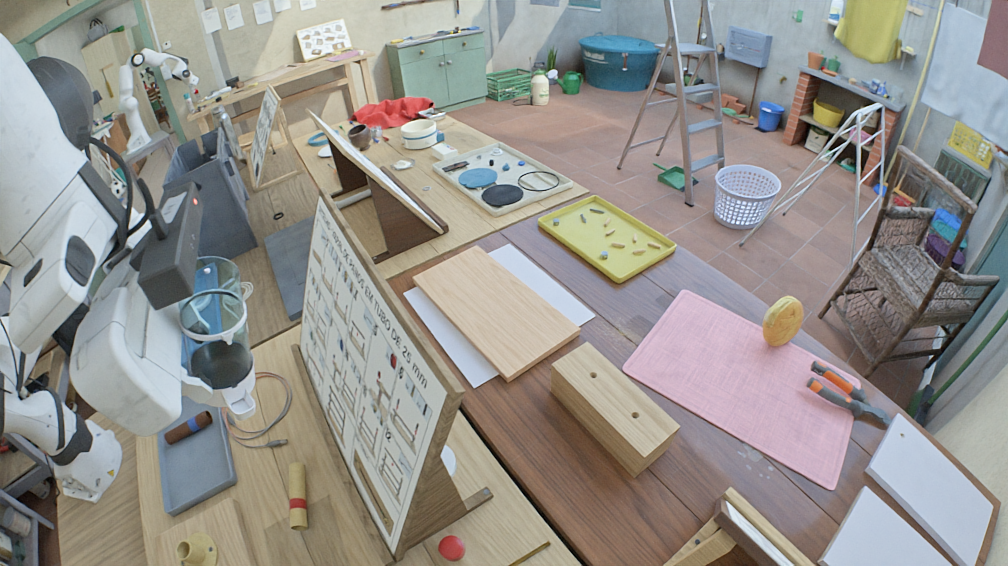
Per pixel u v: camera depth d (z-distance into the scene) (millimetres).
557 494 528
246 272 895
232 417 607
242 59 2624
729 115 3725
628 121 3604
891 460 488
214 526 448
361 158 883
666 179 2688
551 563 461
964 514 389
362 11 3005
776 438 559
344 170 1093
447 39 3368
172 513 458
